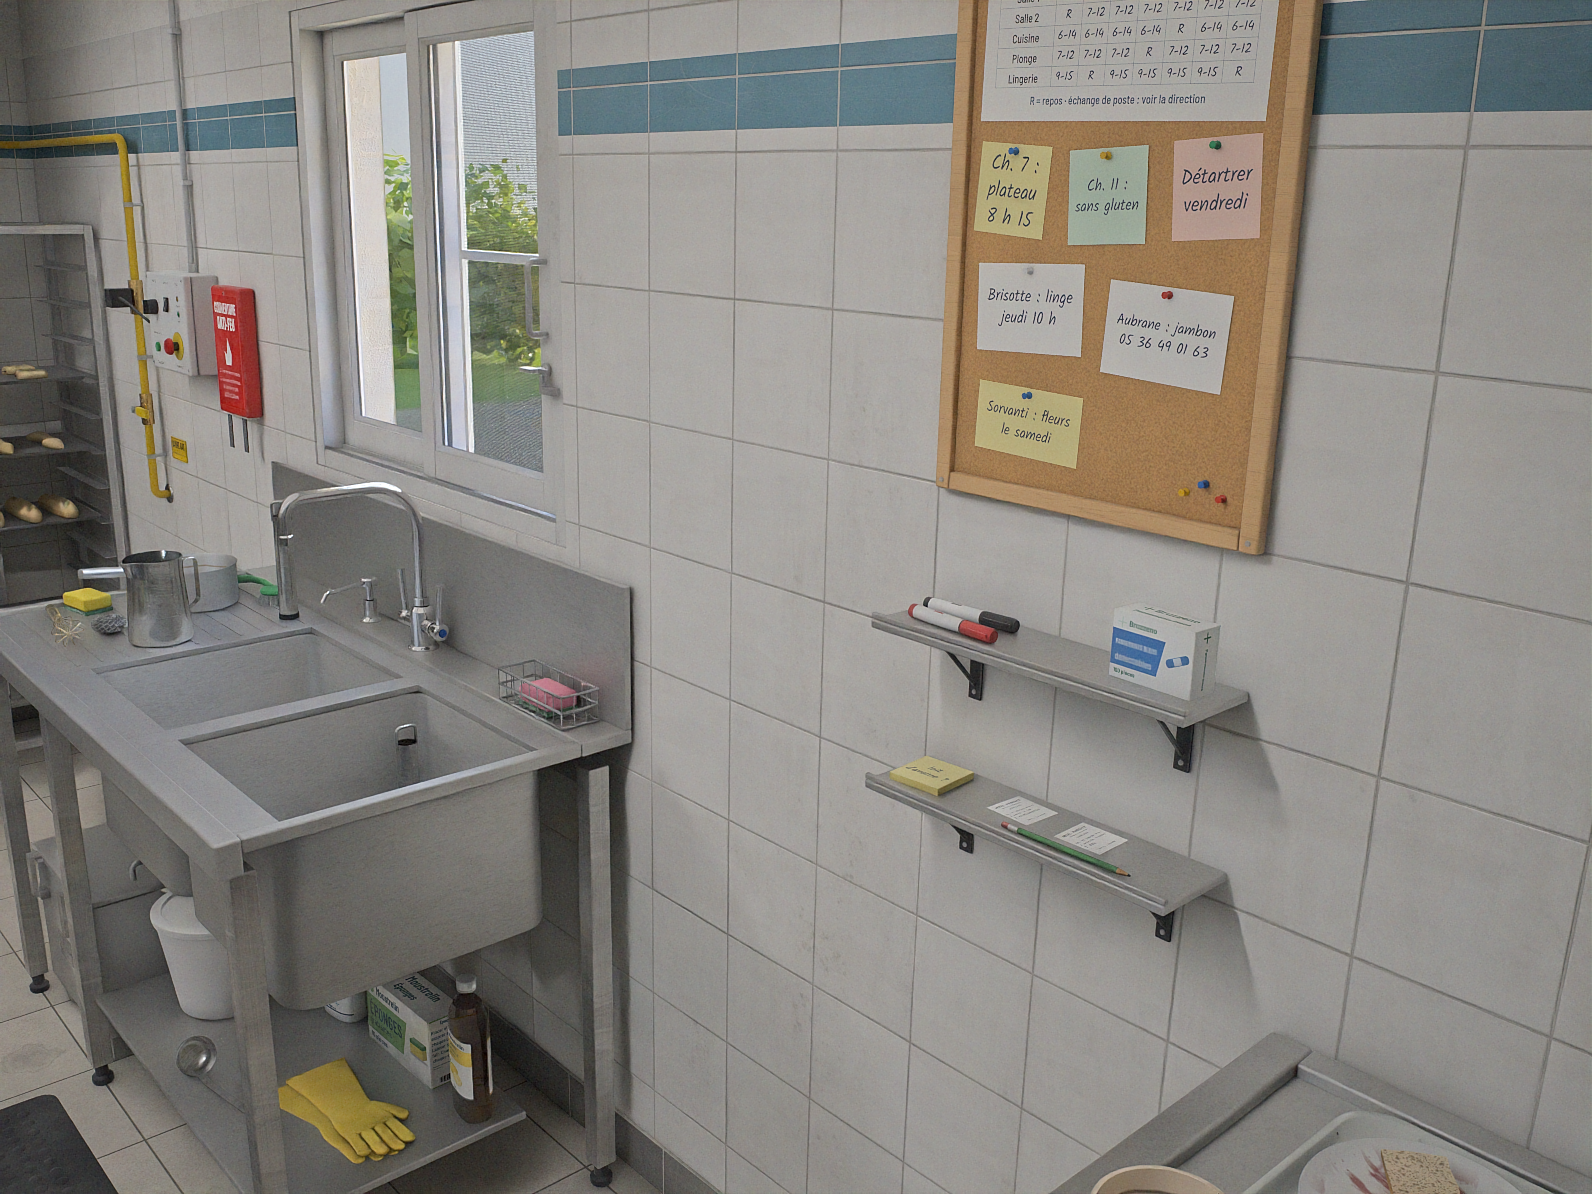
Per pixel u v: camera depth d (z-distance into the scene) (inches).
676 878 92.08
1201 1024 62.88
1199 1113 53.96
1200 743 60.50
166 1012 105.94
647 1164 100.54
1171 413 58.38
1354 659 54.59
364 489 101.27
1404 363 51.18
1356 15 50.25
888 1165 80.91
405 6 99.50
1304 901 57.98
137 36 138.67
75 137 152.27
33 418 178.16
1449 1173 48.47
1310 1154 51.52
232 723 92.89
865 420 72.23
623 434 88.14
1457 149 48.48
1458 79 48.03
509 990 112.58
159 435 152.59
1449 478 50.66
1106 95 58.05
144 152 142.24
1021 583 66.40
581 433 91.58
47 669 102.33
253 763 93.83
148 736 90.30
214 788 82.73
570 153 87.35
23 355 175.76
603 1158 99.55
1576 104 45.41
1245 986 60.81
